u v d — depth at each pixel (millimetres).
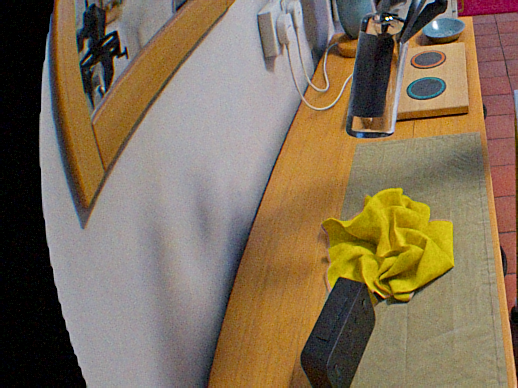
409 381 534
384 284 641
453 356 563
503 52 3204
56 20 181
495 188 2136
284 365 539
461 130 954
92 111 305
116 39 355
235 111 748
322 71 1201
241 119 773
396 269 639
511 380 535
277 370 531
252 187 805
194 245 559
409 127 970
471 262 686
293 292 640
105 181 339
